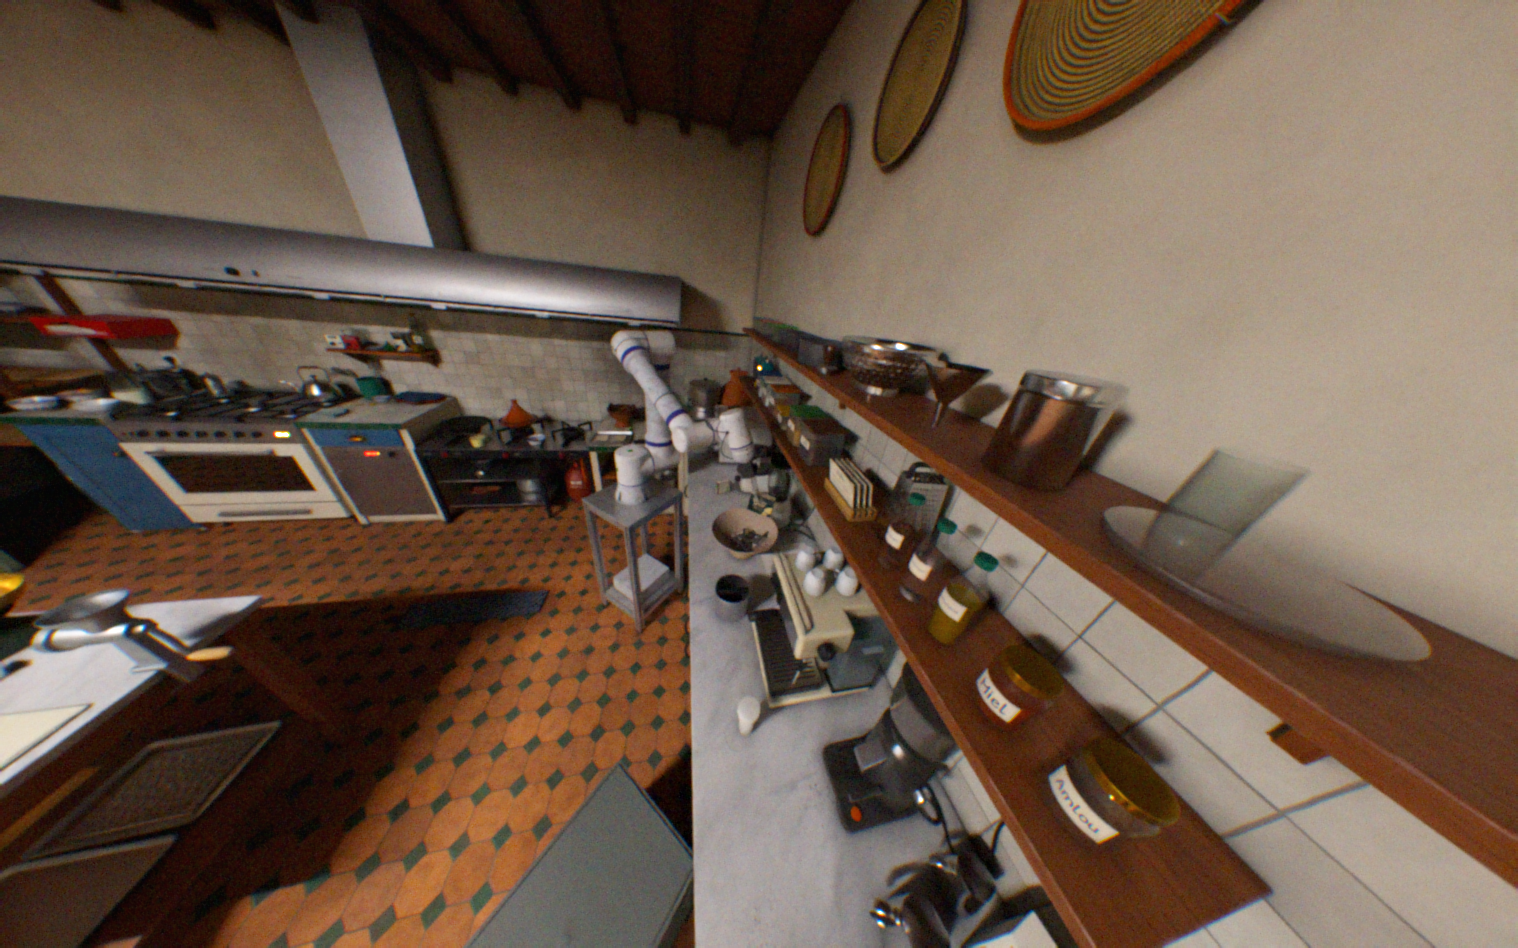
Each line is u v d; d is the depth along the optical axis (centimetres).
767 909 59.5
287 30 151.2
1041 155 56.2
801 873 63.6
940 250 78.5
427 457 232.1
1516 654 24.2
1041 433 38.7
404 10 149.7
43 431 184.8
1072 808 35.3
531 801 128.1
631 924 82.7
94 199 185.8
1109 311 47.3
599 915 83.4
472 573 220.1
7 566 186.3
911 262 88.5
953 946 58.0
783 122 202.4
